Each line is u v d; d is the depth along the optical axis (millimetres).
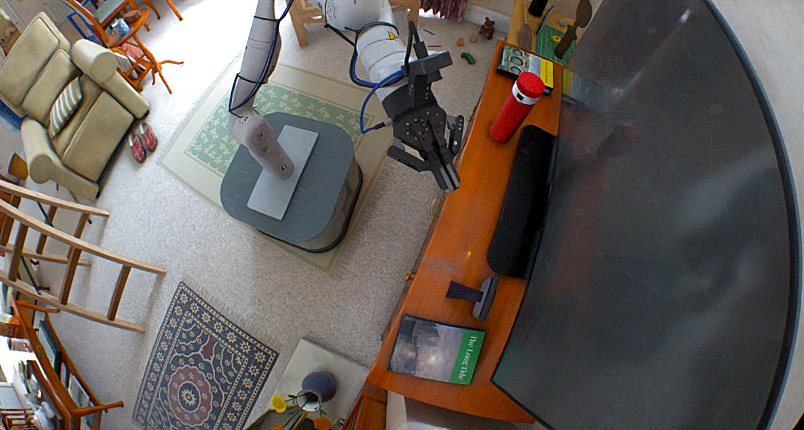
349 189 1121
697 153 176
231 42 1763
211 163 1322
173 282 1036
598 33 528
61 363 533
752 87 97
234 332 952
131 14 1114
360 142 1365
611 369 174
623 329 194
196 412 728
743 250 84
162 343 877
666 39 256
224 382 833
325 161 993
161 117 1482
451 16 1759
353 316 1015
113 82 1118
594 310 263
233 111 674
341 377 855
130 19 1131
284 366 903
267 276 1083
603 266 290
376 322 1004
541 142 715
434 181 1277
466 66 1597
